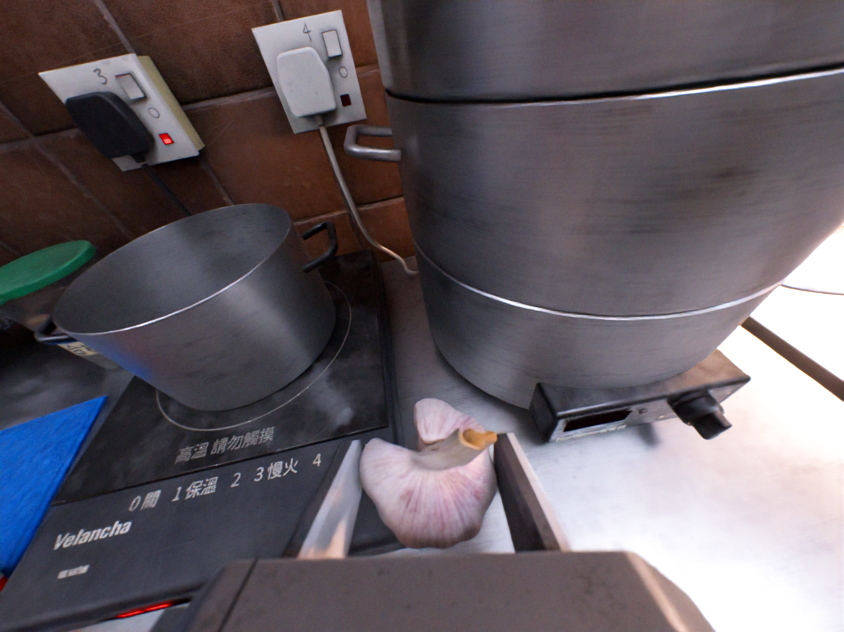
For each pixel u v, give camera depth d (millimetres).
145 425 262
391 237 475
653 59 85
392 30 131
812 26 75
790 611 173
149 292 293
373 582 57
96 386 393
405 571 59
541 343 192
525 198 130
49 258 344
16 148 318
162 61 290
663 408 218
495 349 223
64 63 280
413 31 120
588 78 93
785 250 130
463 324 231
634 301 149
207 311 191
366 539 183
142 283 287
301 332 258
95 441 258
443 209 169
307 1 279
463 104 126
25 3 252
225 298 195
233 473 224
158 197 374
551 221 132
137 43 279
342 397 252
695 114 91
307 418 243
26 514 279
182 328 188
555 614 50
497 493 237
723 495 215
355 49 309
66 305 219
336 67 288
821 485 211
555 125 106
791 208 112
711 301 148
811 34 76
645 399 204
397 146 190
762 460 226
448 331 264
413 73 133
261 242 336
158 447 245
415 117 148
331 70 289
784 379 267
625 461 240
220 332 203
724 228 116
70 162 334
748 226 116
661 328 162
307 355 272
